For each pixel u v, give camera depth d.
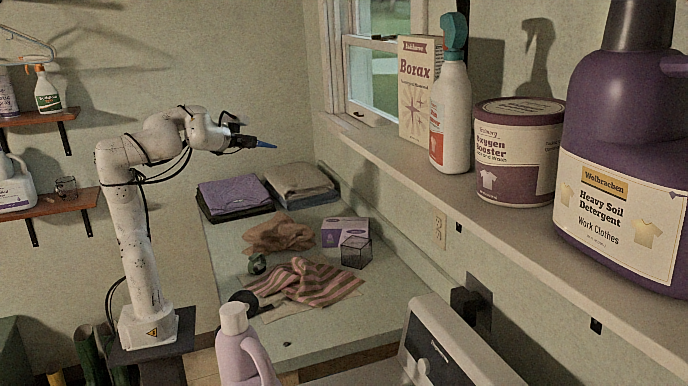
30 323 2.438
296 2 2.352
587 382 0.987
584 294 0.546
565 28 0.885
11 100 2.020
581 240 0.615
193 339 1.429
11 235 2.284
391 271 1.643
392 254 1.748
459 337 1.064
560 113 0.704
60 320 2.480
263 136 2.508
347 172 2.162
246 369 1.007
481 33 1.111
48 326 2.471
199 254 2.601
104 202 2.365
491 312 1.263
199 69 2.309
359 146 1.123
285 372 1.300
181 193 2.467
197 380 2.562
